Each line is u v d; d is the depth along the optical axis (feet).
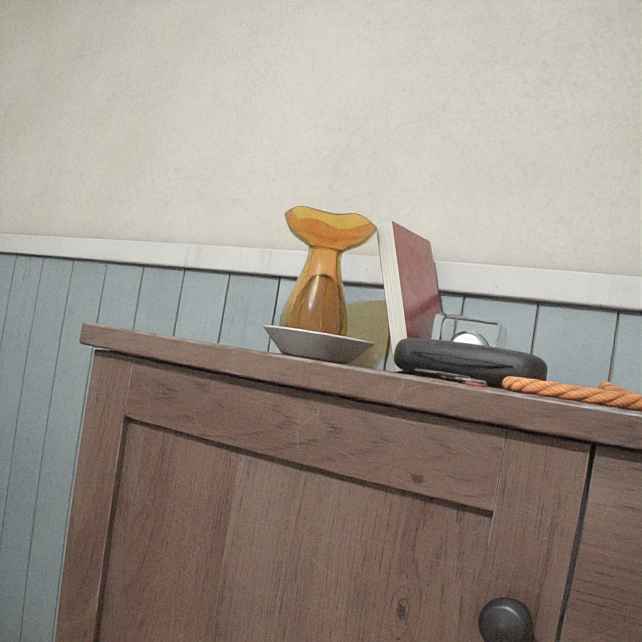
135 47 4.344
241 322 3.589
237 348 1.812
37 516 4.270
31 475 4.342
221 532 1.848
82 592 2.067
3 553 4.423
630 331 2.608
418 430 1.566
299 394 1.741
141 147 4.181
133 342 2.010
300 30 3.651
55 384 4.308
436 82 3.192
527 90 2.955
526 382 1.634
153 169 4.099
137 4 4.399
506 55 3.023
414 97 3.243
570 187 2.813
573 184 2.808
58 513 4.166
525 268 2.819
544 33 2.940
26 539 4.307
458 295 2.997
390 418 1.606
